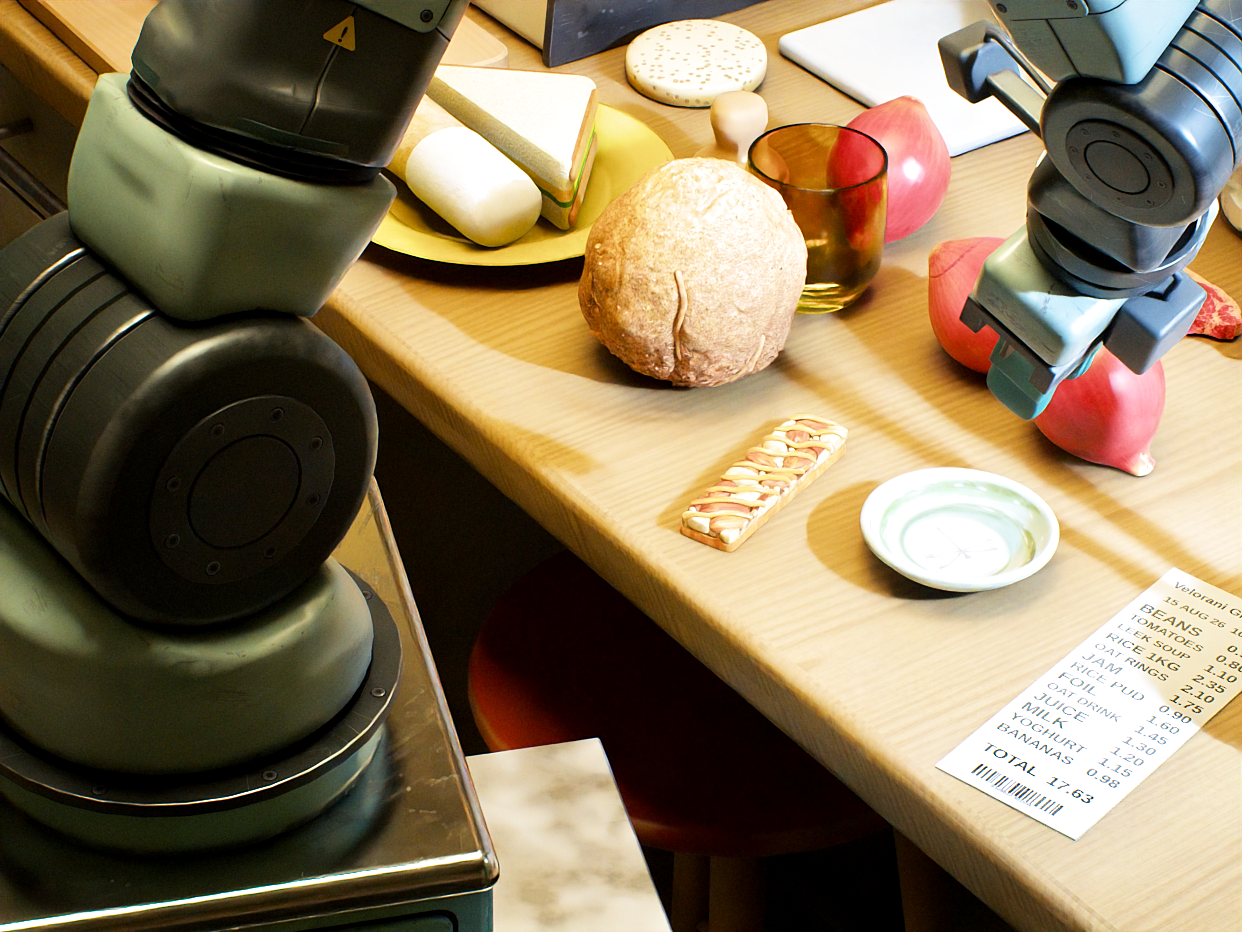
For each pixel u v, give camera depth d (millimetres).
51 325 1023
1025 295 1204
